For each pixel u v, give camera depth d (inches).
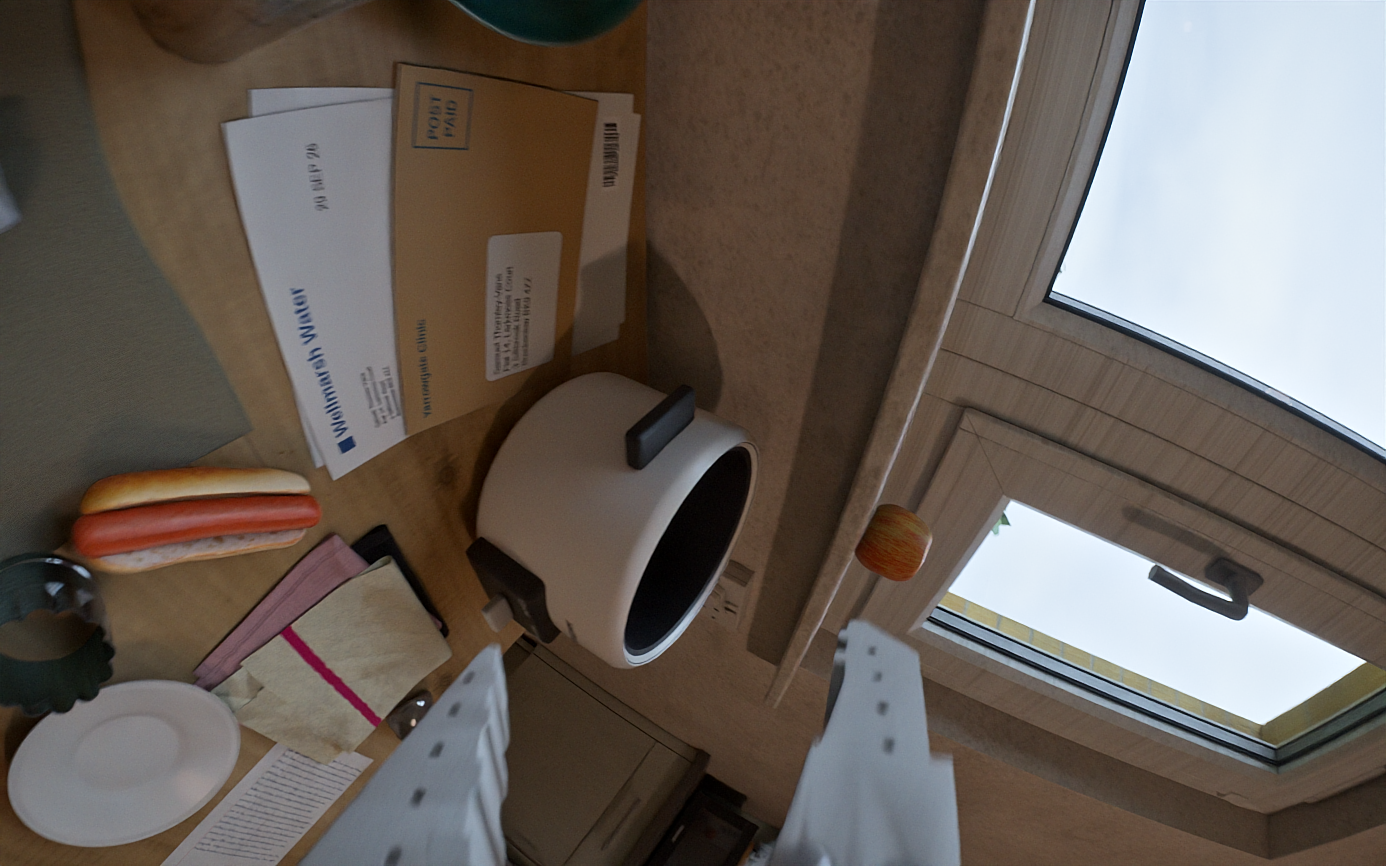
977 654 26.95
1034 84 12.22
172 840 7.52
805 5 11.78
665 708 54.79
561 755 57.33
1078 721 24.50
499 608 13.88
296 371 8.90
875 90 12.32
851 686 3.13
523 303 14.03
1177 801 22.00
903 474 23.55
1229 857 18.95
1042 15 10.86
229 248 6.84
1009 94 8.48
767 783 53.38
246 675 9.18
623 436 14.00
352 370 10.14
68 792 4.90
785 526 24.86
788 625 29.91
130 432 6.06
